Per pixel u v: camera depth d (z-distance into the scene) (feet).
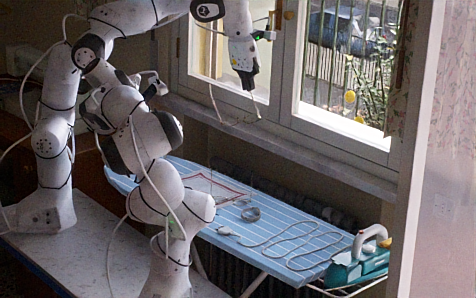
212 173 12.536
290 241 11.065
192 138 14.257
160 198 9.163
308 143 12.535
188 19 13.504
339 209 13.039
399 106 10.882
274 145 12.660
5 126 14.436
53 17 15.549
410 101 8.997
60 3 15.334
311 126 12.434
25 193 14.148
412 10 10.517
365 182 11.772
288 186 13.582
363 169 12.018
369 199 12.644
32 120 14.482
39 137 11.250
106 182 14.278
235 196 11.987
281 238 11.117
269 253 10.810
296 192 13.165
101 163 14.106
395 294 9.682
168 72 14.020
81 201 12.560
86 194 14.095
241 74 11.169
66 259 11.289
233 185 12.256
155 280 10.211
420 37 8.758
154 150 9.066
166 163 9.206
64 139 11.416
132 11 10.859
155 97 14.057
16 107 14.688
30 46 14.803
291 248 10.927
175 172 9.266
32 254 11.360
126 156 9.029
